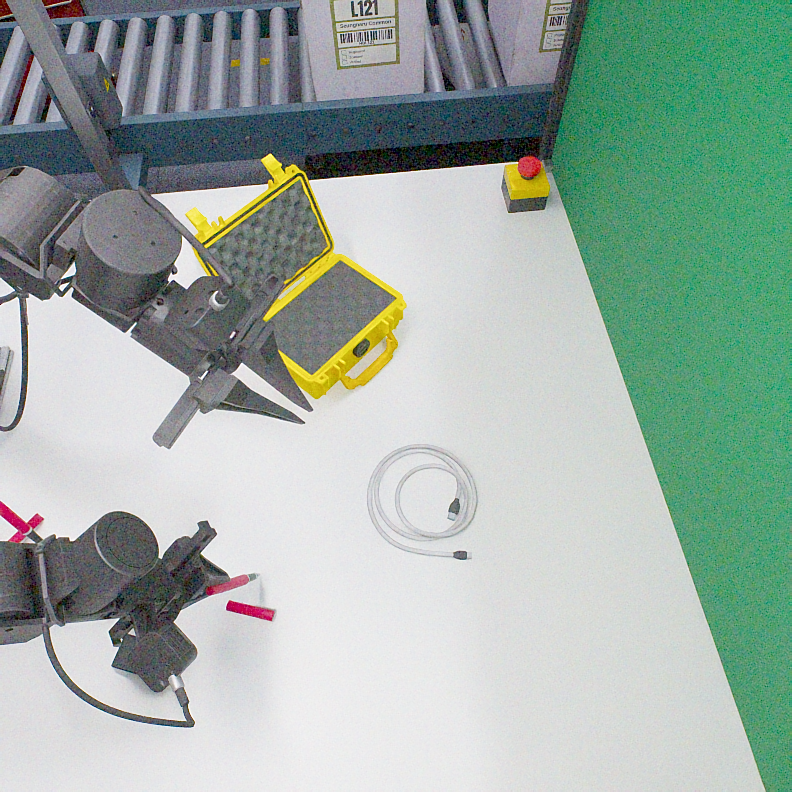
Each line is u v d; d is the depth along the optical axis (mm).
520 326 1014
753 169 603
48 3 2245
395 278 1068
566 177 1117
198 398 486
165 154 1466
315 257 988
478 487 877
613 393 949
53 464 904
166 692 752
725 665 750
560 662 763
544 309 1031
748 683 705
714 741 719
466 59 1556
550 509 860
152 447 916
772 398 611
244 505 869
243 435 923
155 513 865
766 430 625
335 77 1407
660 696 742
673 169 750
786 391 589
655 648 769
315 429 926
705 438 742
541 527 847
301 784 703
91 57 1186
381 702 744
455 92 1428
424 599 802
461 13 1751
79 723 737
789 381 584
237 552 836
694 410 760
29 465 904
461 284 1060
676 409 805
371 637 780
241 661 769
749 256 623
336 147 1497
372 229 1126
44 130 1383
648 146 806
